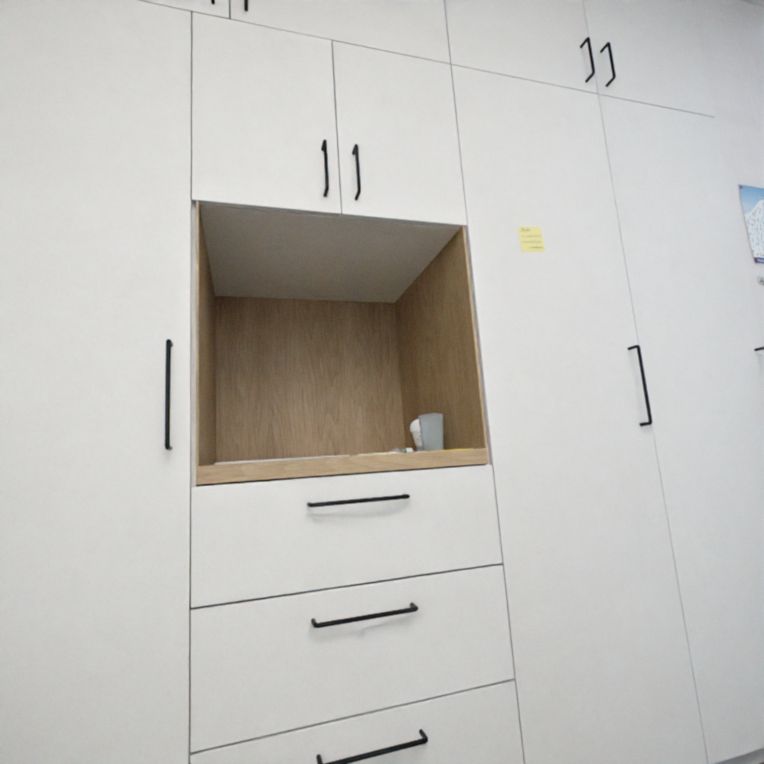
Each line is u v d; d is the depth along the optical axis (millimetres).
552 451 1194
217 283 1513
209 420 1261
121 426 923
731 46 1756
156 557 899
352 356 1719
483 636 1055
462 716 1010
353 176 1173
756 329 1489
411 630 1012
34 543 848
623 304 1350
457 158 1275
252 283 1532
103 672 843
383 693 972
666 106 1560
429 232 1267
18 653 814
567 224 1345
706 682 1200
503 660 1058
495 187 1295
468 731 1007
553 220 1332
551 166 1367
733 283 1497
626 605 1174
